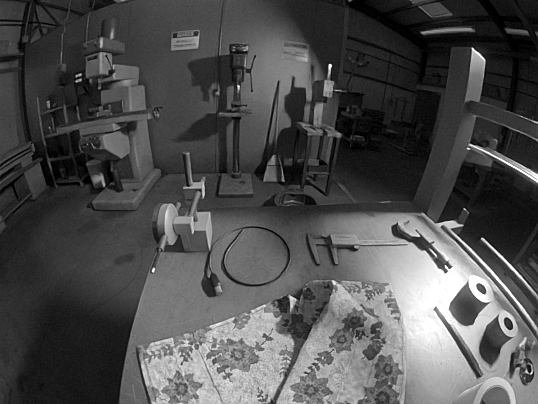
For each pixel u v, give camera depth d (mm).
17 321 397
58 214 1524
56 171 2151
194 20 1751
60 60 1355
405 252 397
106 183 2238
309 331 235
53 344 480
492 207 2660
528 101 2486
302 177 2294
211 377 170
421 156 5127
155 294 264
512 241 1702
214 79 2202
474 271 325
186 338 211
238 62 1672
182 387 149
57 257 1055
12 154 1154
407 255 388
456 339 196
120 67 1448
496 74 3341
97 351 615
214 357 195
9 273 629
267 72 2273
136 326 207
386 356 190
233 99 2149
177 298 267
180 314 244
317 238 431
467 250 524
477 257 480
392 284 320
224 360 194
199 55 2004
